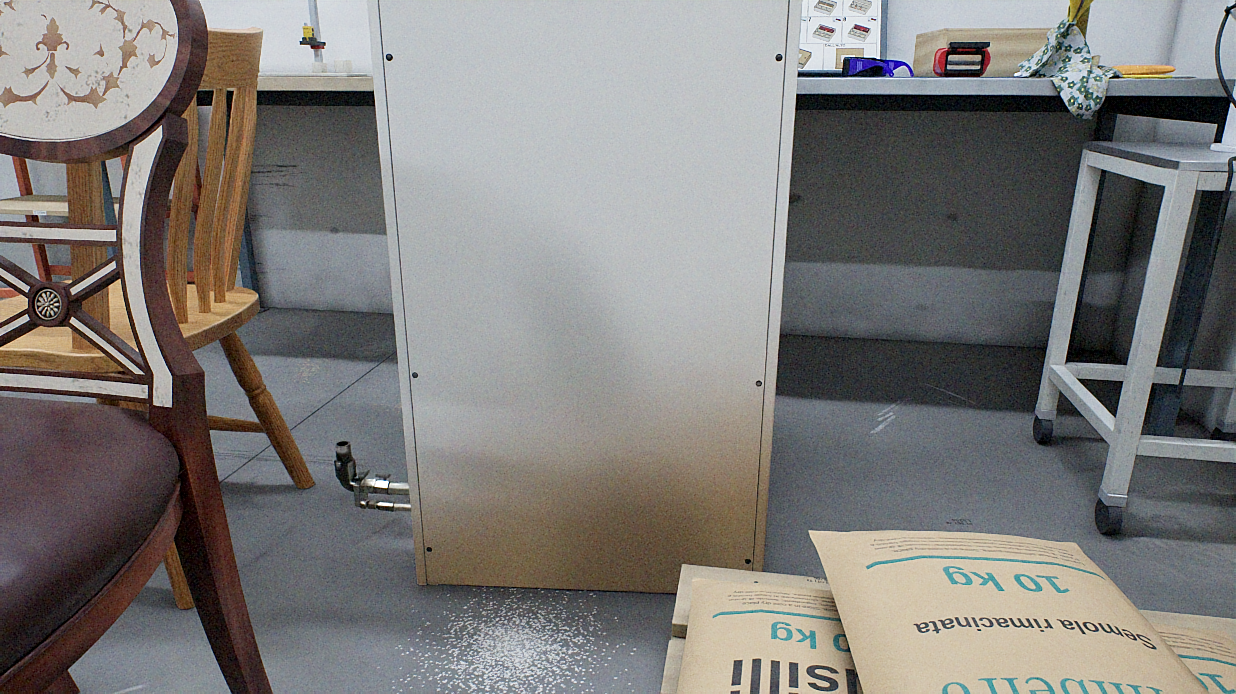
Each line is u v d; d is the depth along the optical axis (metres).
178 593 1.356
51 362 1.257
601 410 1.303
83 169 1.141
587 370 1.283
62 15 0.896
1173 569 1.480
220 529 0.952
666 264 1.221
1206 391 2.086
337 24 2.764
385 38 1.144
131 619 1.336
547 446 1.329
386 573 1.462
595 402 1.299
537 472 1.345
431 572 1.420
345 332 2.840
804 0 2.430
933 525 1.623
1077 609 0.782
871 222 2.667
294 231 3.033
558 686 1.192
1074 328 2.584
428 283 1.254
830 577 0.932
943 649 0.740
